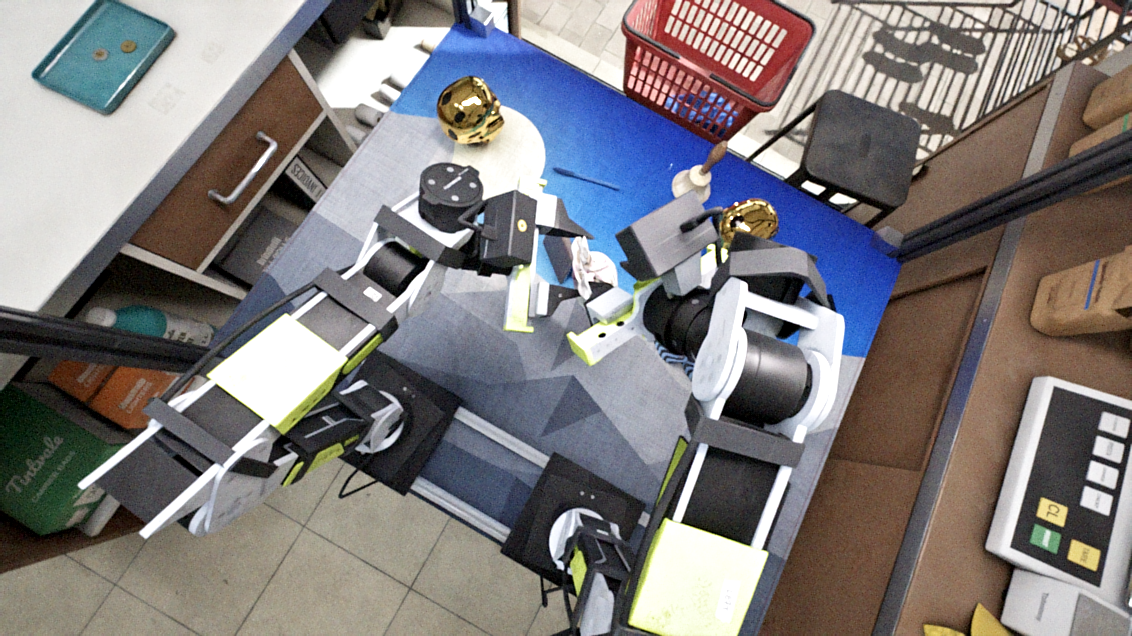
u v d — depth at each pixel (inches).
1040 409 28.07
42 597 52.11
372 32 50.27
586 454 31.37
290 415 13.79
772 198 36.68
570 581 28.67
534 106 36.70
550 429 31.52
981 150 41.64
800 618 33.24
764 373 10.41
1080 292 28.22
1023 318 30.79
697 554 10.97
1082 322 27.86
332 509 56.41
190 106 27.53
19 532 34.50
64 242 25.27
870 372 41.31
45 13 28.04
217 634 52.71
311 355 14.67
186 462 13.86
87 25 27.88
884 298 35.63
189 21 28.71
